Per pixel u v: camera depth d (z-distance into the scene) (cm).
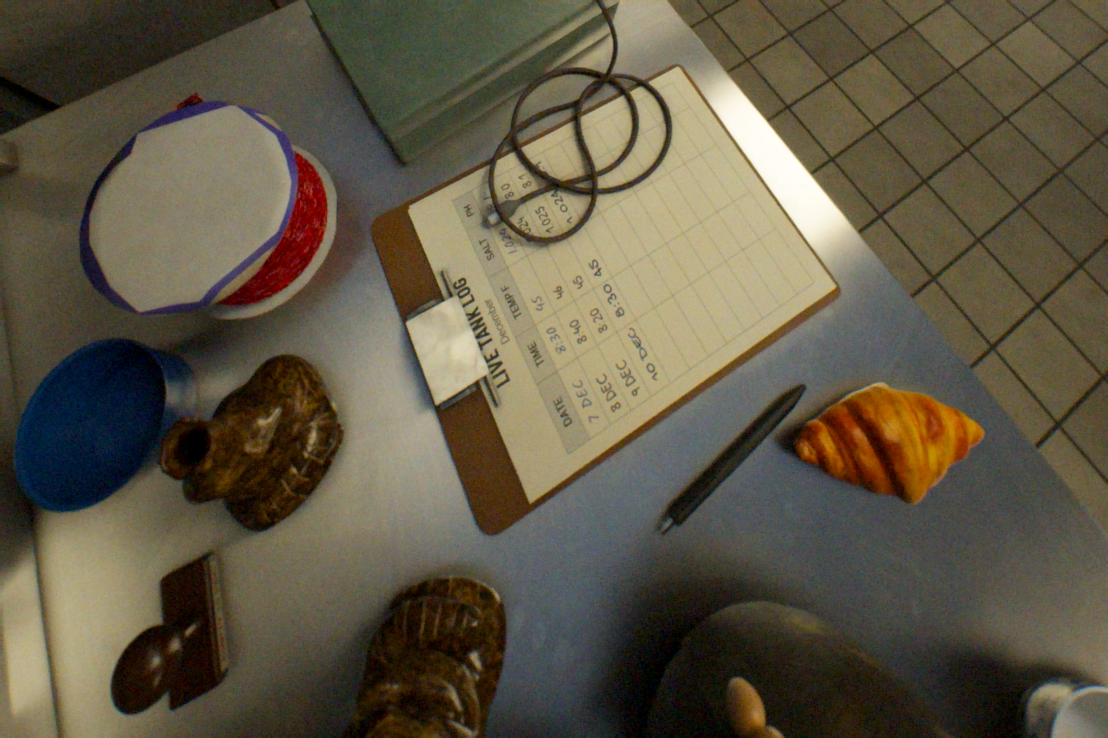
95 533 38.3
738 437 41.4
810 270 46.6
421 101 43.6
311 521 38.8
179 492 39.4
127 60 77.2
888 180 139.7
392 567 37.7
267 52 56.0
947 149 143.7
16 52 66.9
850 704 25.8
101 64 75.3
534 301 45.1
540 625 36.4
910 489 37.4
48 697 34.2
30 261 46.4
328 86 54.3
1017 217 135.8
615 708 34.7
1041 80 153.6
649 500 39.6
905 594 37.4
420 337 42.4
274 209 38.9
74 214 48.3
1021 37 160.0
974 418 42.2
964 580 37.8
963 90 151.8
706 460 40.7
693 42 57.3
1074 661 36.0
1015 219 135.6
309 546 38.1
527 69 51.0
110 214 38.6
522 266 46.4
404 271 46.2
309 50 56.2
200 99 44.0
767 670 28.2
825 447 39.0
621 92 54.2
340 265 46.6
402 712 28.5
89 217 38.4
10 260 46.4
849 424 39.4
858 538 38.8
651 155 51.0
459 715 29.8
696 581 37.6
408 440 41.0
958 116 148.1
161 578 37.2
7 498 37.6
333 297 45.5
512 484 39.6
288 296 45.4
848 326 45.1
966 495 40.0
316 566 37.6
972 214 136.0
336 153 51.2
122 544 38.0
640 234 47.7
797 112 148.0
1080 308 126.4
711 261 46.8
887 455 37.9
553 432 41.0
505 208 47.4
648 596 37.2
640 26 58.1
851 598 37.3
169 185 39.6
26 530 37.8
